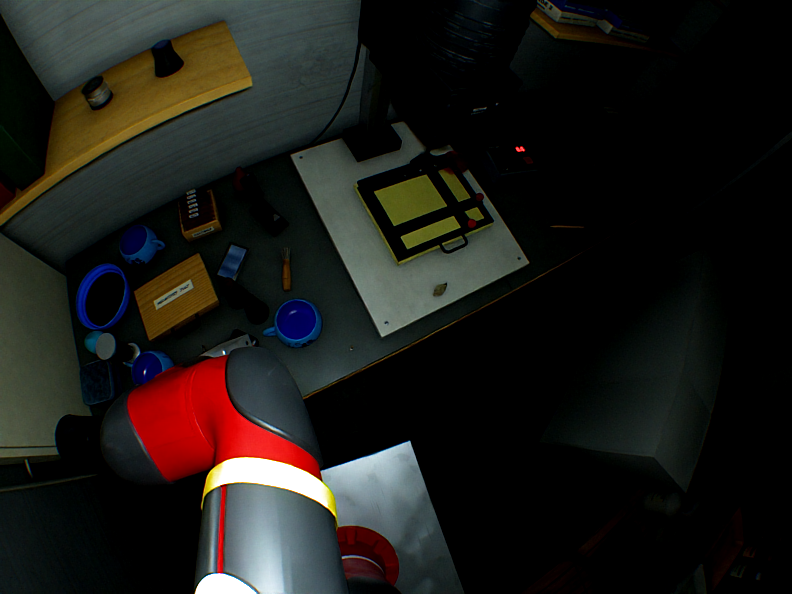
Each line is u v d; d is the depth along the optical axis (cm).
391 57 52.7
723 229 120.1
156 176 72.8
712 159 102.2
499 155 94.7
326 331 79.2
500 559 146.6
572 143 111.0
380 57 55.8
